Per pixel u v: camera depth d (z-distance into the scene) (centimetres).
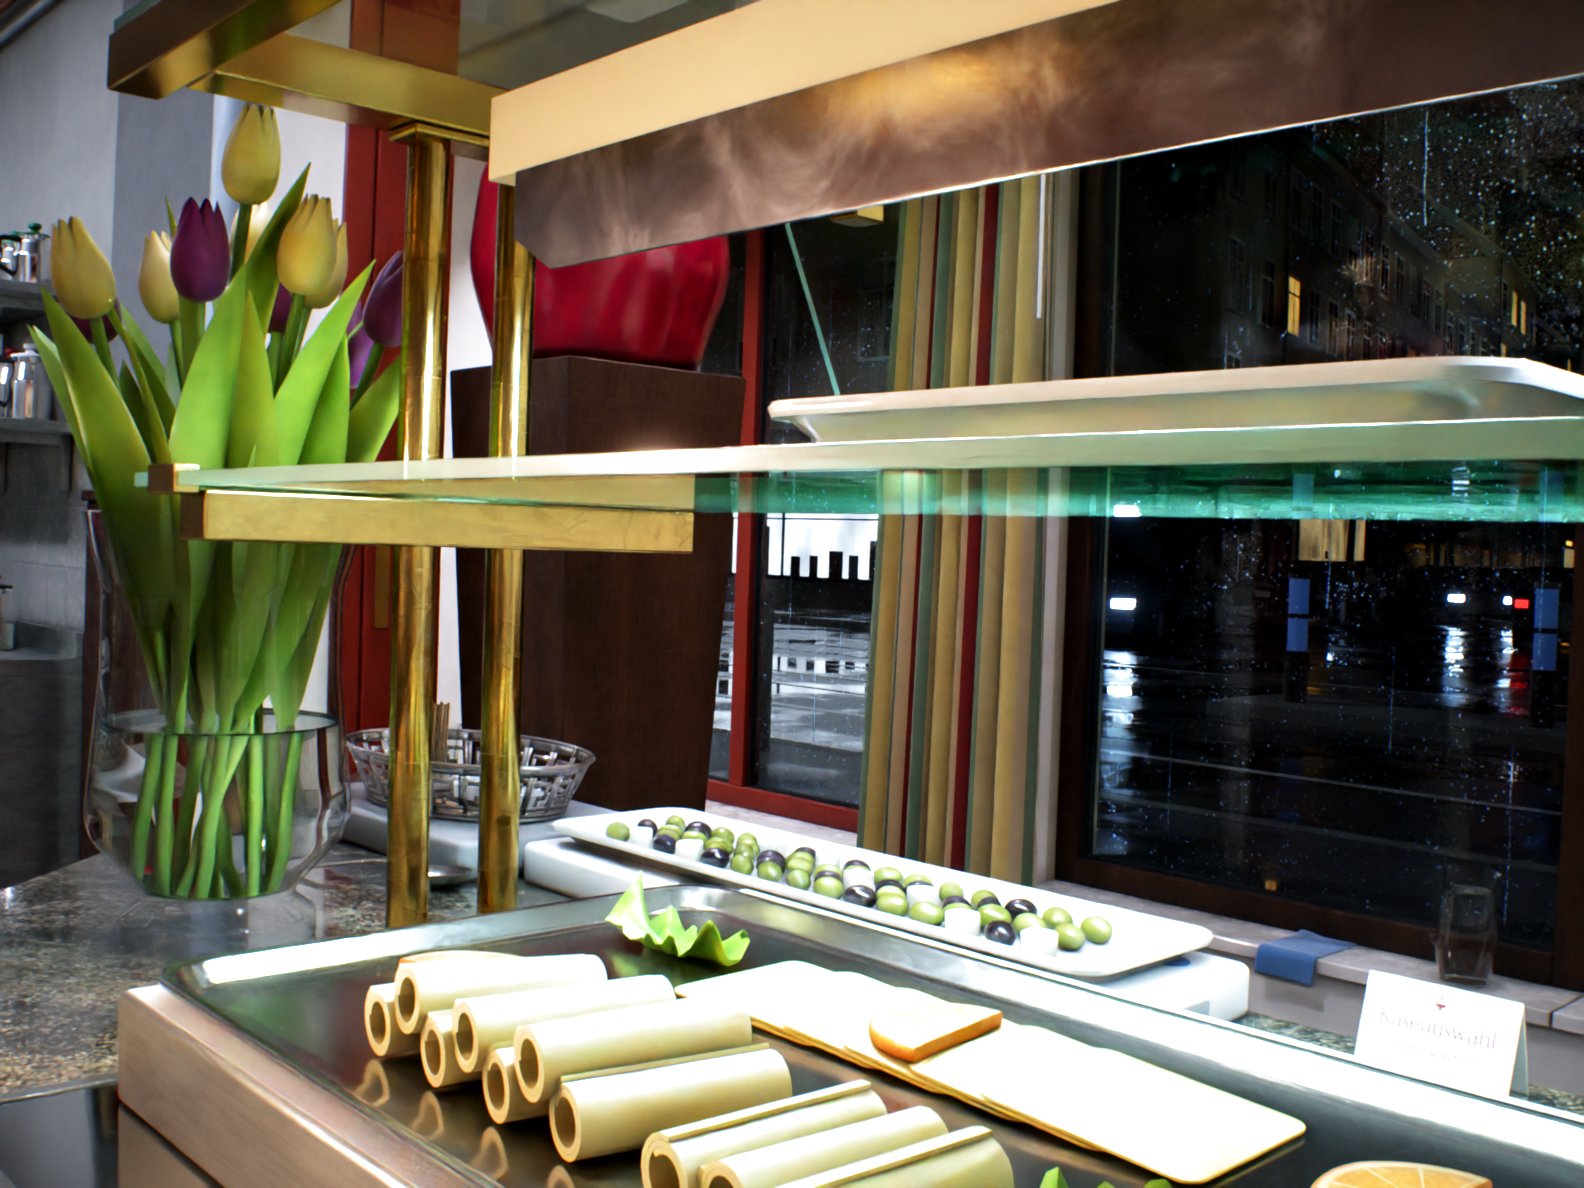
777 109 63.9
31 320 392.1
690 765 254.4
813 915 80.7
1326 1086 58.5
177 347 94.9
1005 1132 53.6
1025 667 334.9
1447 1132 54.3
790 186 63.2
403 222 253.7
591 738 240.0
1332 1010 298.6
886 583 364.3
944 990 71.2
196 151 307.5
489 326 248.1
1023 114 54.3
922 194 57.8
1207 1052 62.4
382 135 250.3
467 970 58.3
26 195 398.0
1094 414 41.1
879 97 59.5
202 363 85.0
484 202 244.3
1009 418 43.3
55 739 353.5
